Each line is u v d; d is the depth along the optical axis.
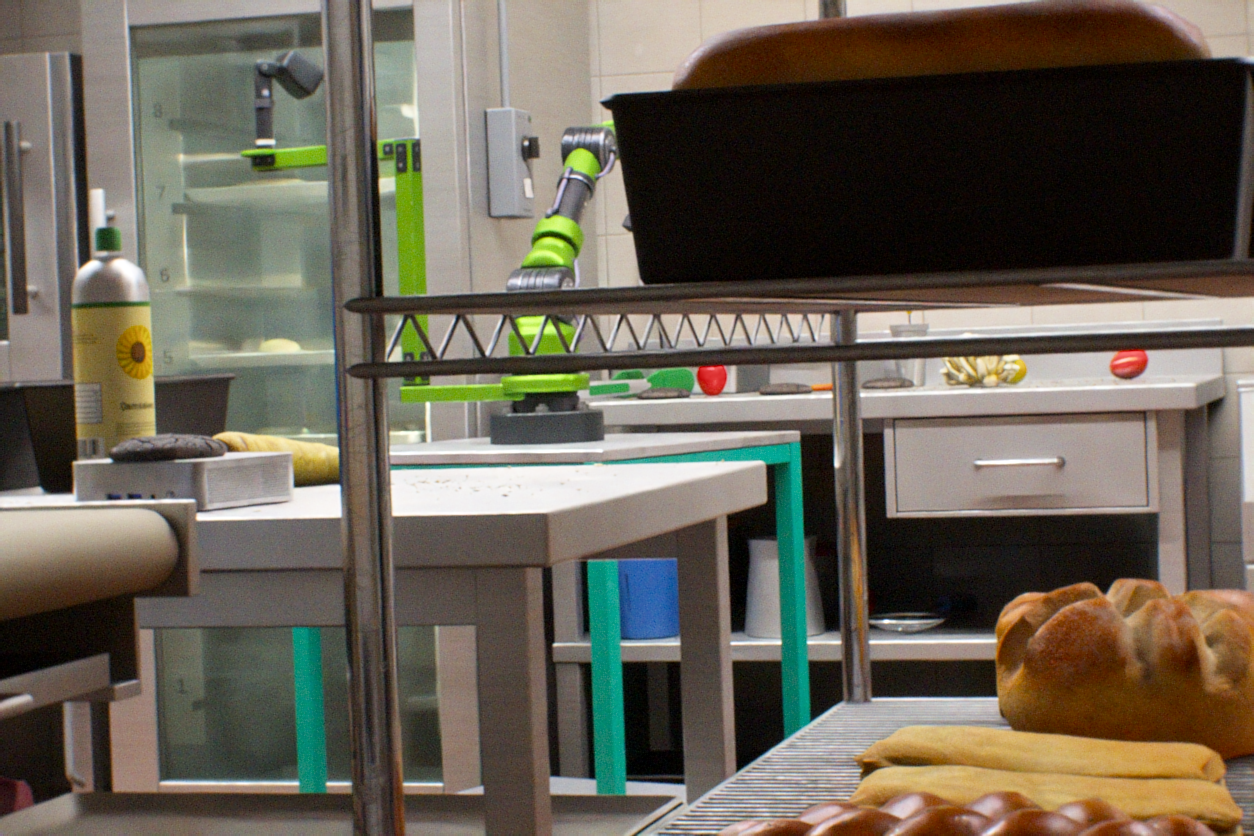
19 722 5.754
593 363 1.278
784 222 1.317
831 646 4.626
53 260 4.759
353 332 1.311
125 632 1.853
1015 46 1.303
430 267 4.593
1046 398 4.485
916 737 1.821
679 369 4.871
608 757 3.862
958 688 5.243
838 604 5.298
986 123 1.290
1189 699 2.009
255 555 2.047
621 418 4.671
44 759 5.742
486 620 2.044
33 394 2.560
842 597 2.450
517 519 1.994
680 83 1.348
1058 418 4.493
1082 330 5.142
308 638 4.136
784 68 1.326
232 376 2.739
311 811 2.619
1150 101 1.272
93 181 4.746
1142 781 1.669
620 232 5.387
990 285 1.231
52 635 1.867
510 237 4.821
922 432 4.552
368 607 1.313
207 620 2.113
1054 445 4.496
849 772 2.062
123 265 2.382
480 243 4.664
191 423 2.675
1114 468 4.472
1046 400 4.485
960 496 4.539
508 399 4.203
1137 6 1.306
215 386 2.717
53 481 2.567
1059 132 1.283
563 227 4.254
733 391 4.973
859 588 2.446
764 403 4.607
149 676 4.747
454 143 4.575
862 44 1.322
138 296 2.381
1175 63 1.264
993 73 1.283
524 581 2.036
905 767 1.681
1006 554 5.212
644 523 2.236
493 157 4.705
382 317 1.318
